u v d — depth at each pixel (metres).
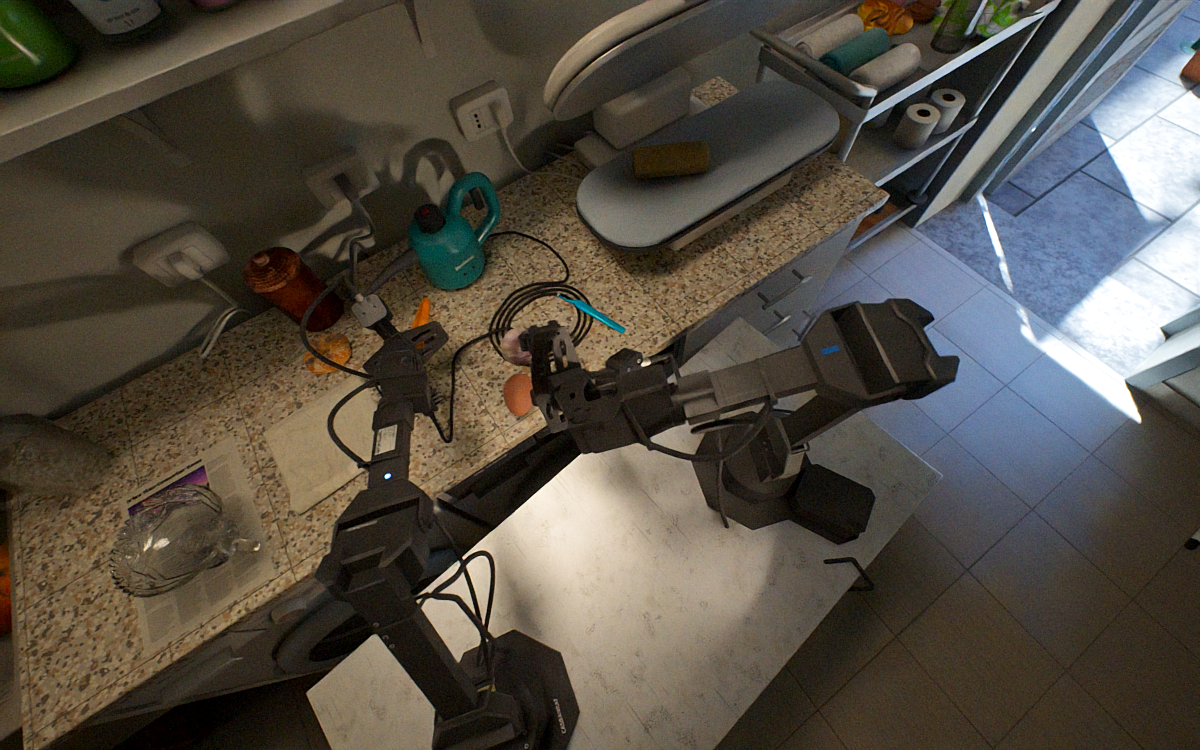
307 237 0.963
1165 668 1.318
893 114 1.654
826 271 1.246
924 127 1.495
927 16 1.268
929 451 1.638
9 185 0.660
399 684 0.715
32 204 0.688
